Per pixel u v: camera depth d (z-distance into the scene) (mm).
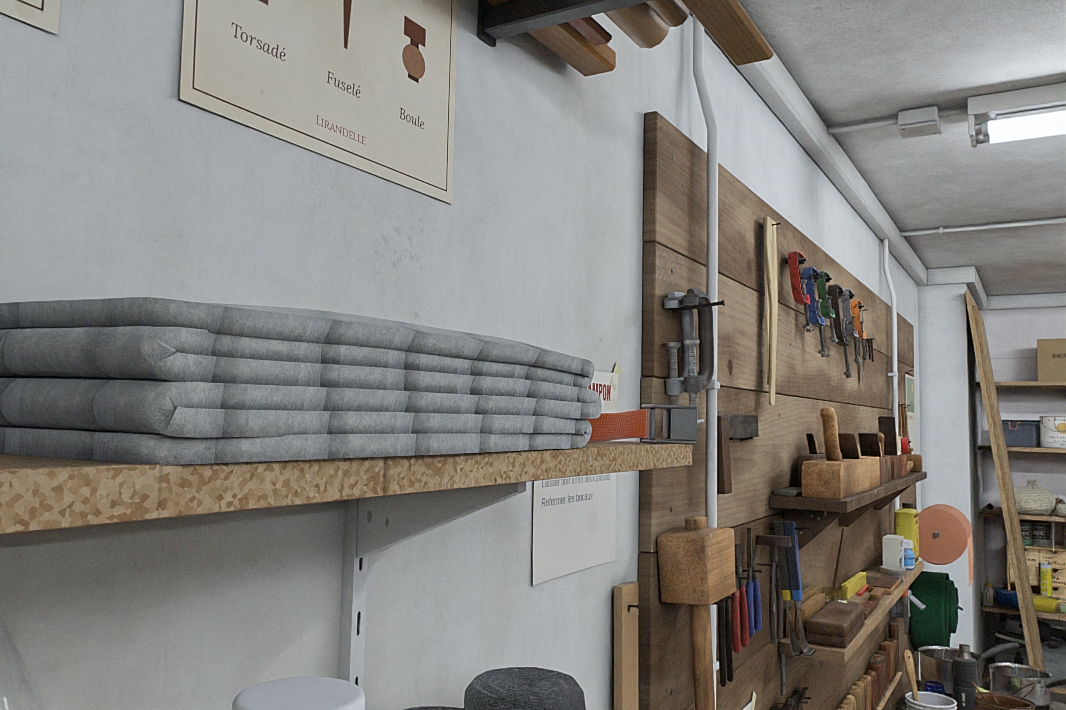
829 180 2323
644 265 1196
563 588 980
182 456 302
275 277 620
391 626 720
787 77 1770
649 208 1199
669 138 1244
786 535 1617
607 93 1114
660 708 1162
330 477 366
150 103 535
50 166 479
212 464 314
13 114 463
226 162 584
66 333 319
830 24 1576
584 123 1055
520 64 925
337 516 668
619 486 1117
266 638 604
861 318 2515
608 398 1090
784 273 1798
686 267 1293
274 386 336
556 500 967
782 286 1781
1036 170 2435
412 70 760
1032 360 4648
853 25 1578
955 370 3914
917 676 3497
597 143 1085
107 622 502
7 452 336
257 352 334
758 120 1730
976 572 4103
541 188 958
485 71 865
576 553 1006
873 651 2618
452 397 439
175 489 300
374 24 717
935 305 3979
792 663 1777
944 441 3913
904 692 3165
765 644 1606
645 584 1151
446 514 627
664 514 1194
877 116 2039
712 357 1234
